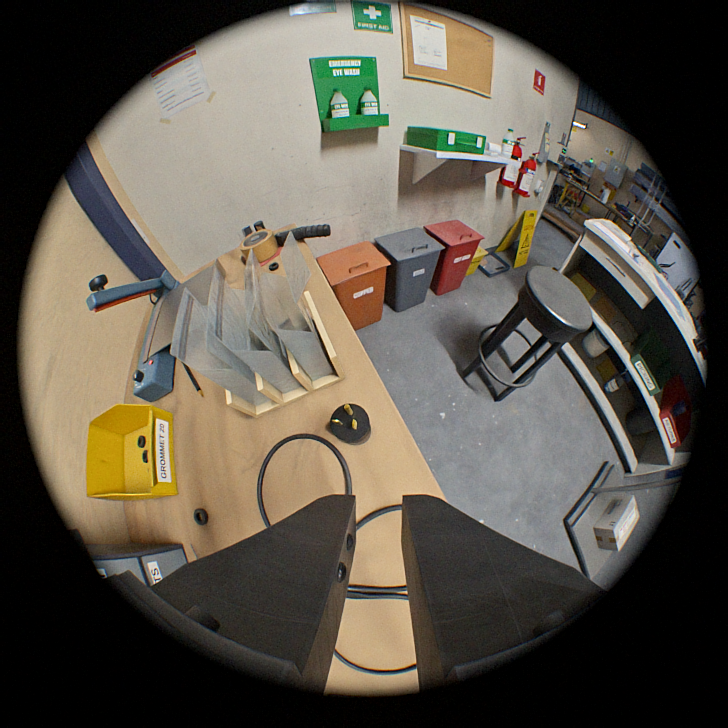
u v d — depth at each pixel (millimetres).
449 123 685
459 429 1032
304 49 251
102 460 165
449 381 1185
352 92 473
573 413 938
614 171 1544
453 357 1264
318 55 291
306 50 257
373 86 464
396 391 1189
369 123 567
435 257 1135
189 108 274
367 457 233
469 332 1350
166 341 288
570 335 526
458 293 1548
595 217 2925
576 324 474
